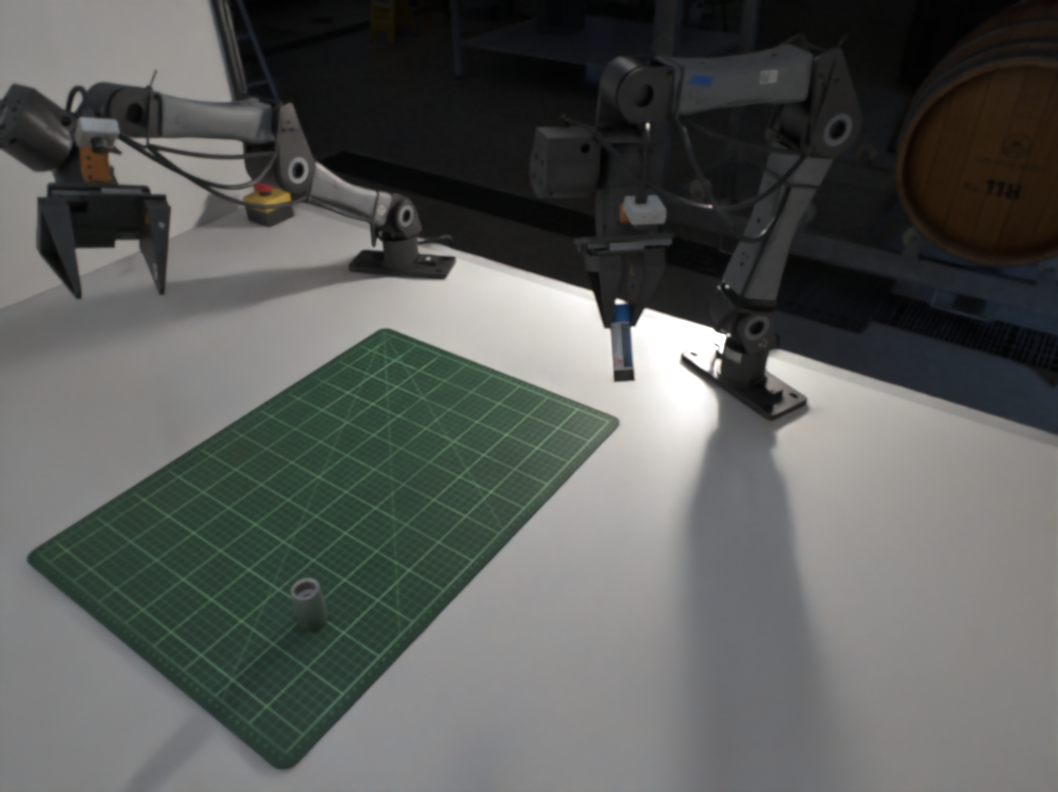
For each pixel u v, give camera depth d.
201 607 0.843
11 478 1.021
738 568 0.871
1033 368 2.600
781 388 1.120
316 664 0.783
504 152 4.375
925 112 2.314
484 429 1.074
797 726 0.720
